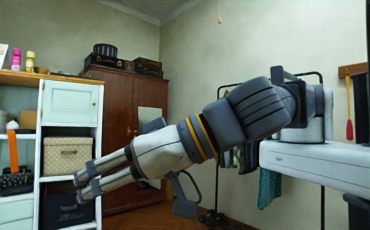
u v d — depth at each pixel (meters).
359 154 0.331
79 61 2.573
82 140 1.241
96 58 2.247
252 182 2.027
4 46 1.066
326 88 0.504
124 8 3.044
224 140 0.204
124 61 2.503
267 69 1.972
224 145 0.204
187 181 2.784
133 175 0.202
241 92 0.210
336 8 1.507
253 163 1.570
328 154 0.384
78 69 2.564
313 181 0.418
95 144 1.316
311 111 0.396
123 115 2.388
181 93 2.992
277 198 1.807
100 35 2.783
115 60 2.417
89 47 2.670
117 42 2.974
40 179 1.066
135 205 2.433
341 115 1.455
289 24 1.800
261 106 0.200
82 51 2.602
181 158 0.210
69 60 2.481
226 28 2.400
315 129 0.499
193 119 0.220
